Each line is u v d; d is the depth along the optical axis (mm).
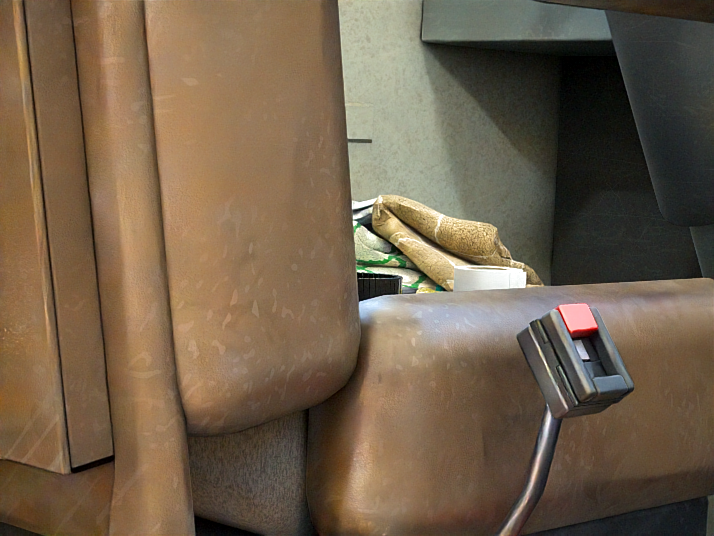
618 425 1099
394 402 962
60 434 865
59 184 851
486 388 1003
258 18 867
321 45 901
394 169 2044
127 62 839
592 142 2214
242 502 1033
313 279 910
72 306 862
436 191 2100
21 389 880
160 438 873
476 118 2141
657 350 1123
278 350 896
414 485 971
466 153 2133
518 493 1032
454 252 1337
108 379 883
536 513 1054
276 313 893
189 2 842
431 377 970
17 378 881
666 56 1494
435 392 972
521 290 1078
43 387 866
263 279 884
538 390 1037
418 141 2070
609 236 2199
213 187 861
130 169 847
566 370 970
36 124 840
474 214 2154
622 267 2186
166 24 842
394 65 2029
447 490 985
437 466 978
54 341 857
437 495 980
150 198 854
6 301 875
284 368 901
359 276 1177
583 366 968
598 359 1000
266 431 1020
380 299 994
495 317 1021
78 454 873
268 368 892
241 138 866
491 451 1011
